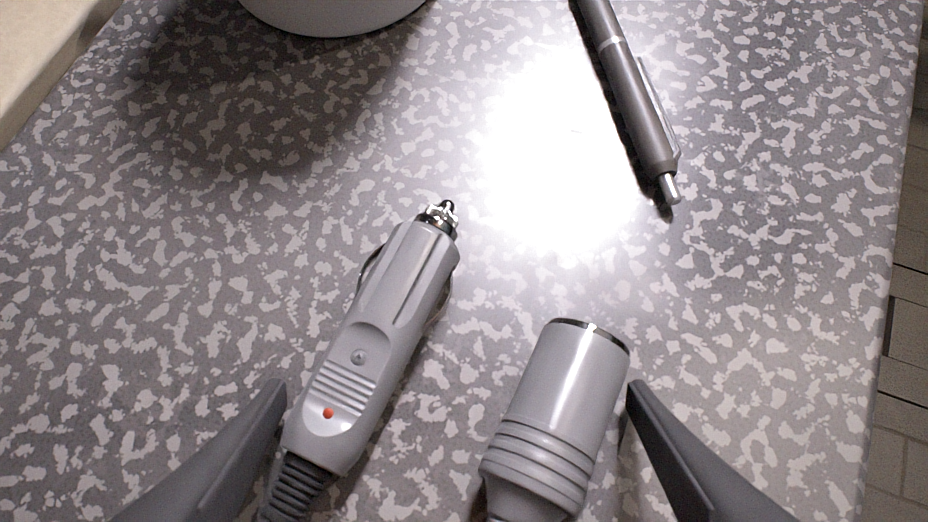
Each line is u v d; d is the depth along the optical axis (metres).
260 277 0.195
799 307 0.191
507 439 0.155
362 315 0.169
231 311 0.190
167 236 0.201
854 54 0.231
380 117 0.220
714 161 0.212
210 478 0.125
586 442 0.154
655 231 0.202
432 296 0.176
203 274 0.195
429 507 0.168
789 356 0.185
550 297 0.193
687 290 0.194
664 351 0.186
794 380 0.182
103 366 0.184
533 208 0.205
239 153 0.213
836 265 0.197
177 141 0.215
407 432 0.176
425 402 0.180
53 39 0.224
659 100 0.211
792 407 0.179
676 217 0.204
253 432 0.145
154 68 0.228
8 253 0.198
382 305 0.169
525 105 0.222
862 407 0.179
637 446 0.175
